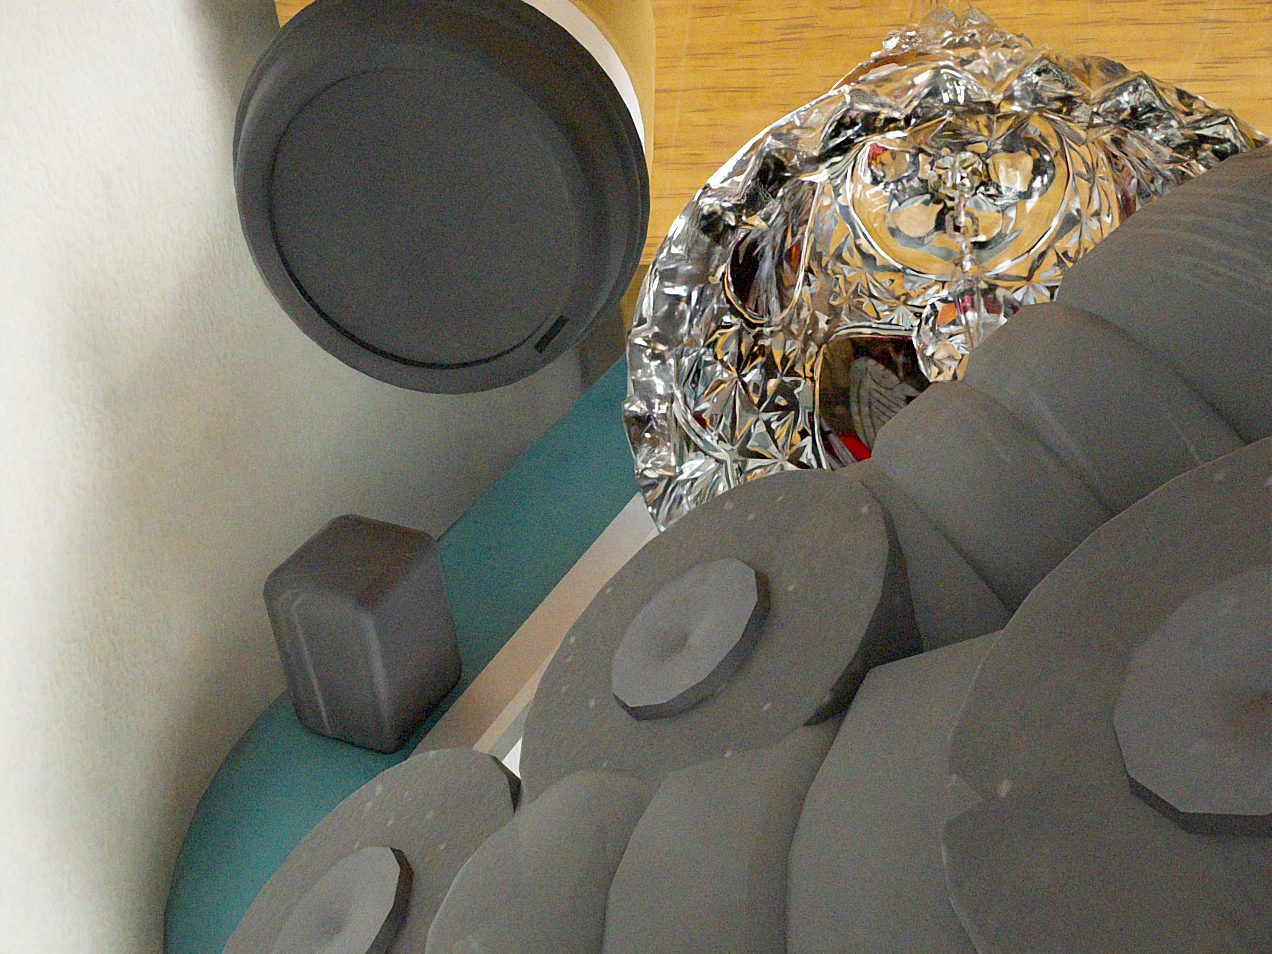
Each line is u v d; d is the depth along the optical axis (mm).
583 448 394
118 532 313
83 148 300
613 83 229
